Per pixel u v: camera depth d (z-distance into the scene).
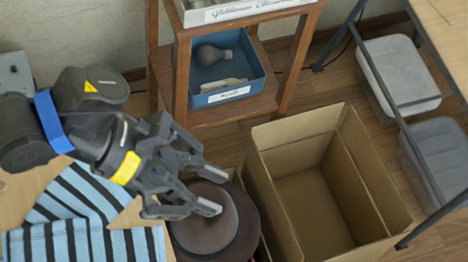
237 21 1.275
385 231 1.712
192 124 1.613
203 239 1.537
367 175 1.736
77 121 0.708
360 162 1.756
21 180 1.122
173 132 0.831
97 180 1.133
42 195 1.110
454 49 1.360
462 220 2.003
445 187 1.899
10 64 1.622
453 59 1.347
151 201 0.785
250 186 1.808
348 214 1.915
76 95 0.683
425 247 1.947
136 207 1.119
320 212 1.963
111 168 0.757
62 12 1.753
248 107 1.653
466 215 2.013
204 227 1.539
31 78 1.653
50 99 0.708
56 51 1.886
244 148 2.050
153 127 0.721
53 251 1.061
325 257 1.895
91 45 1.915
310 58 2.248
